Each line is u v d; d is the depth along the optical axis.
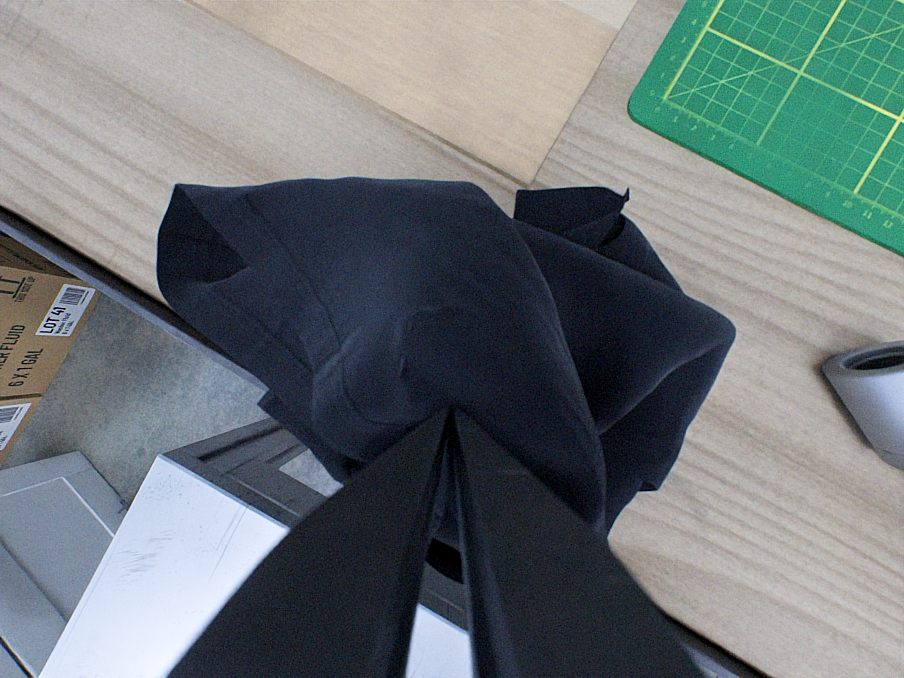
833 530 0.145
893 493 0.144
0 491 0.943
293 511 0.226
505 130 0.153
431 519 0.079
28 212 0.170
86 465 1.149
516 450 0.106
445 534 0.120
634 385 0.127
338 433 0.114
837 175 0.146
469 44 0.156
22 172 0.171
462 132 0.155
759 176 0.148
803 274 0.148
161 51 0.169
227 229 0.143
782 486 0.146
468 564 0.067
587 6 0.153
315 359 0.137
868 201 0.145
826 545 0.145
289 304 0.146
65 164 0.170
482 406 0.100
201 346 0.151
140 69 0.169
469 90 0.155
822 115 0.147
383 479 0.059
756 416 0.148
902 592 0.142
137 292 0.165
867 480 0.144
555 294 0.139
